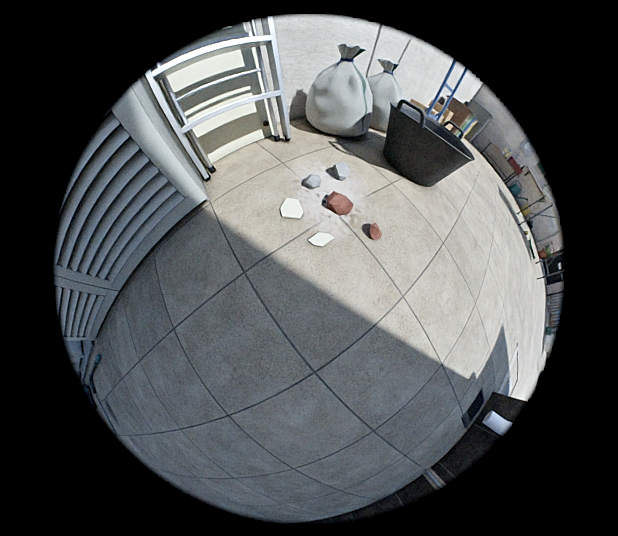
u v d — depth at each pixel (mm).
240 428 254
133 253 296
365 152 540
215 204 437
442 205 486
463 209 501
